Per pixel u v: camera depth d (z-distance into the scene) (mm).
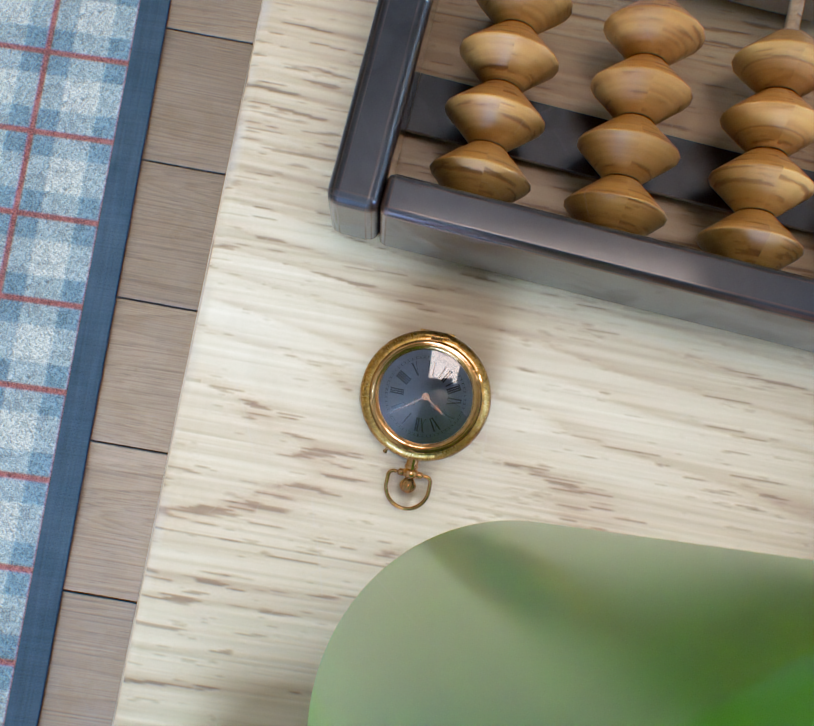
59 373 969
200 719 220
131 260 994
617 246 207
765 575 66
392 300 236
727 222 216
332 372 233
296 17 245
